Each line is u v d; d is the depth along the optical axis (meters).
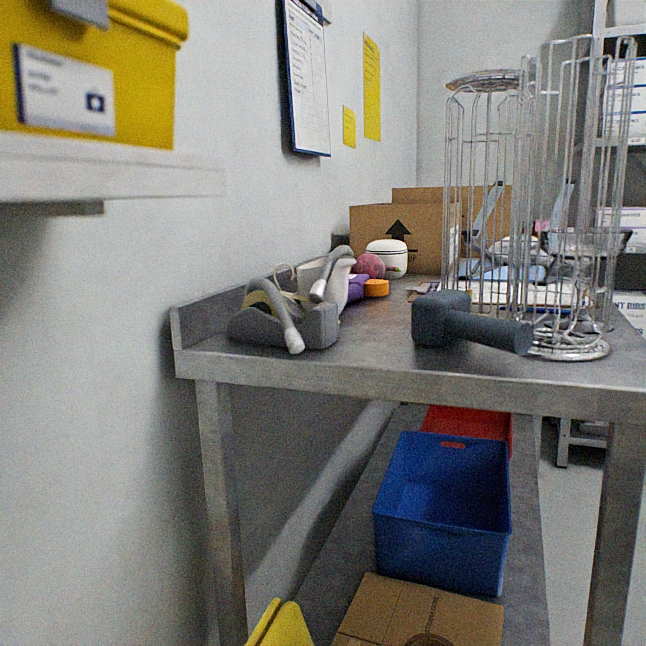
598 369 0.581
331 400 1.434
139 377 0.673
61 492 0.561
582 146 1.879
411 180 2.370
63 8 0.292
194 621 0.828
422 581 1.166
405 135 2.191
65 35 0.313
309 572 1.218
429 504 1.468
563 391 0.545
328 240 1.339
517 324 0.589
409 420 2.024
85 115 0.336
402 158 2.157
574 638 1.298
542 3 2.153
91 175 0.313
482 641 0.986
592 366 0.591
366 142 1.628
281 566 1.158
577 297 0.695
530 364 0.604
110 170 0.328
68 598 0.577
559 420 2.218
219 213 0.835
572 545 1.643
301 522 1.263
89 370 0.590
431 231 1.266
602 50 1.733
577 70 0.641
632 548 0.575
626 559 0.580
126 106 0.370
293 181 1.107
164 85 0.406
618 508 0.571
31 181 0.274
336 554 1.277
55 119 0.314
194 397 0.795
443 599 1.093
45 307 0.529
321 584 1.179
